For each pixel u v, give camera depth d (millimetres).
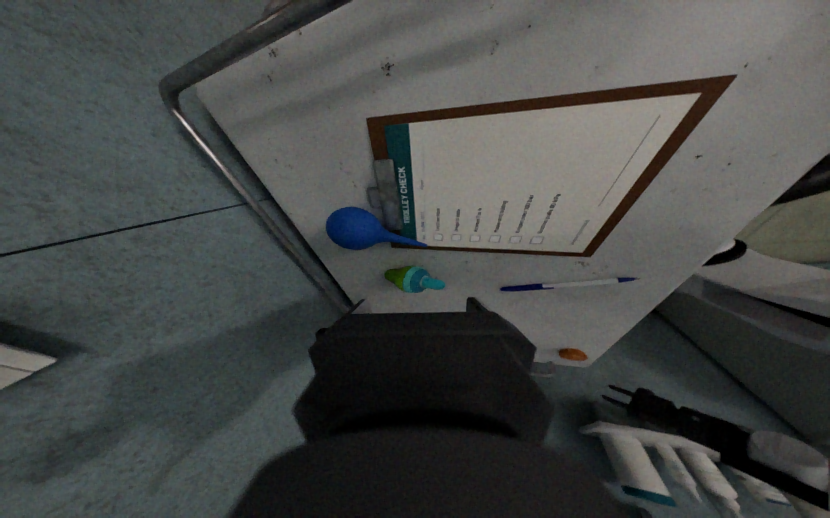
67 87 140
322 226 269
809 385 638
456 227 221
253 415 255
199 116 206
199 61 132
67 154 140
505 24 117
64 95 139
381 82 148
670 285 222
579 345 349
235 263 237
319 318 363
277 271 287
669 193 160
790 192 524
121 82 161
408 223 231
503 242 223
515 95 138
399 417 51
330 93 159
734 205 157
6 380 108
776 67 108
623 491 573
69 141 140
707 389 810
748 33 103
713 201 158
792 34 101
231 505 232
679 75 117
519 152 158
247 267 249
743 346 795
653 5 103
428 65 136
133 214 166
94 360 149
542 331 342
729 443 396
